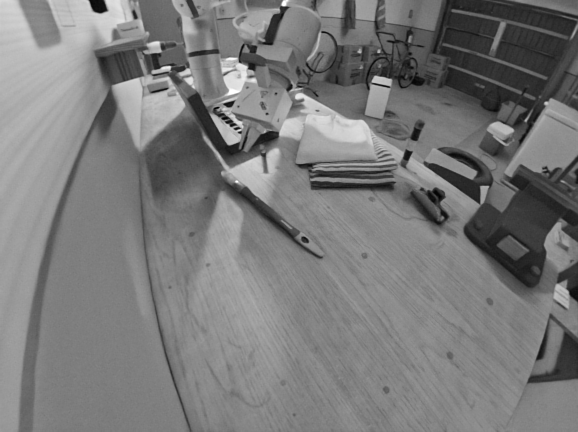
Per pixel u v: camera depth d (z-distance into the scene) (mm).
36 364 64
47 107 119
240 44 2737
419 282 282
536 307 225
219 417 159
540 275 251
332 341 228
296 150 538
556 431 264
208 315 247
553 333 571
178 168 478
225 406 169
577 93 2017
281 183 446
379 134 2394
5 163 71
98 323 130
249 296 271
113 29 423
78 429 61
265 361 209
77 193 180
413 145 449
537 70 2737
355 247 333
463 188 795
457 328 225
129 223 298
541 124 1394
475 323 226
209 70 719
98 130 288
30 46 103
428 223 367
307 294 276
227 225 362
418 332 228
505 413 138
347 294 275
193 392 175
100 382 97
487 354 193
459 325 228
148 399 129
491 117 3164
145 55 2052
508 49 3034
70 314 107
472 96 4037
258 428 154
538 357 547
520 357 180
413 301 261
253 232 353
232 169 478
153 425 113
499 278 272
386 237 347
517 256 260
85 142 232
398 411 162
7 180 70
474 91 3974
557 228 660
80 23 211
